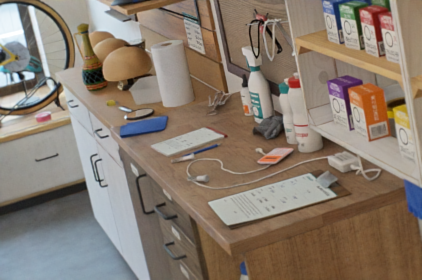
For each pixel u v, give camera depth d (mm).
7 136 5700
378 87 2249
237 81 3891
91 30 6547
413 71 1902
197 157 3225
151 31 4913
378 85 2496
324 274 2637
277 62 3342
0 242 5440
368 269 2676
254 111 3444
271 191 2807
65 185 5882
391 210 2669
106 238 5201
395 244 2690
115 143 4056
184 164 3185
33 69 6256
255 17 3429
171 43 4020
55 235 5380
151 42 4974
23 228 5574
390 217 2671
